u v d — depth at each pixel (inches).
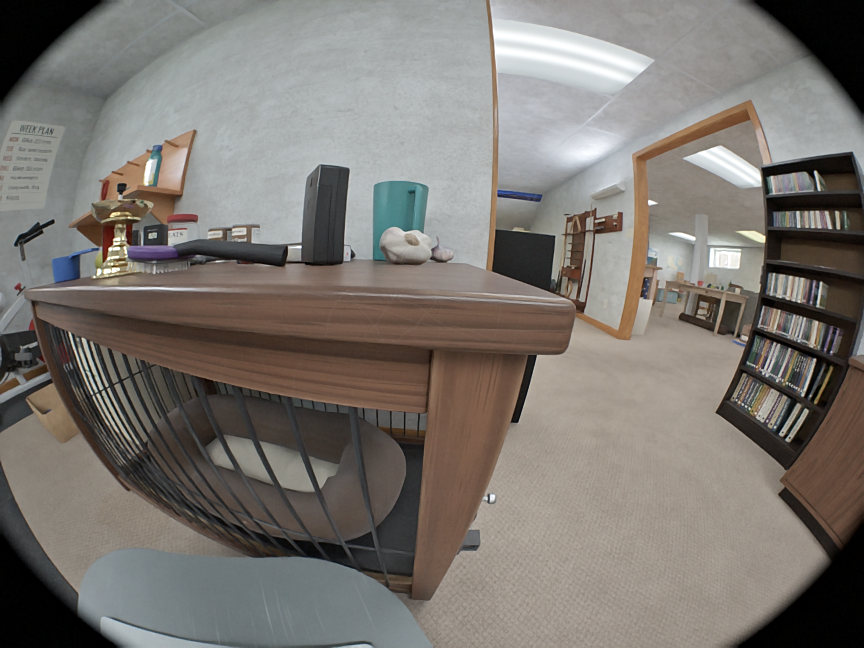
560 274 139.50
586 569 12.36
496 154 22.69
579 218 123.11
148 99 19.08
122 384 6.87
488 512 21.87
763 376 23.99
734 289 101.41
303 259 11.01
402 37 17.85
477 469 5.10
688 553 9.35
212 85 19.82
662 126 48.07
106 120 19.10
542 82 46.14
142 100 18.91
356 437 5.89
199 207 26.25
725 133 33.80
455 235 25.84
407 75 20.23
